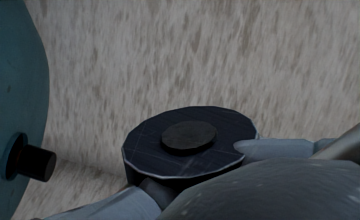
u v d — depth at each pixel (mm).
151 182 79
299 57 846
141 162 81
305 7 809
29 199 984
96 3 882
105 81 944
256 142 81
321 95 866
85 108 979
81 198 995
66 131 1012
